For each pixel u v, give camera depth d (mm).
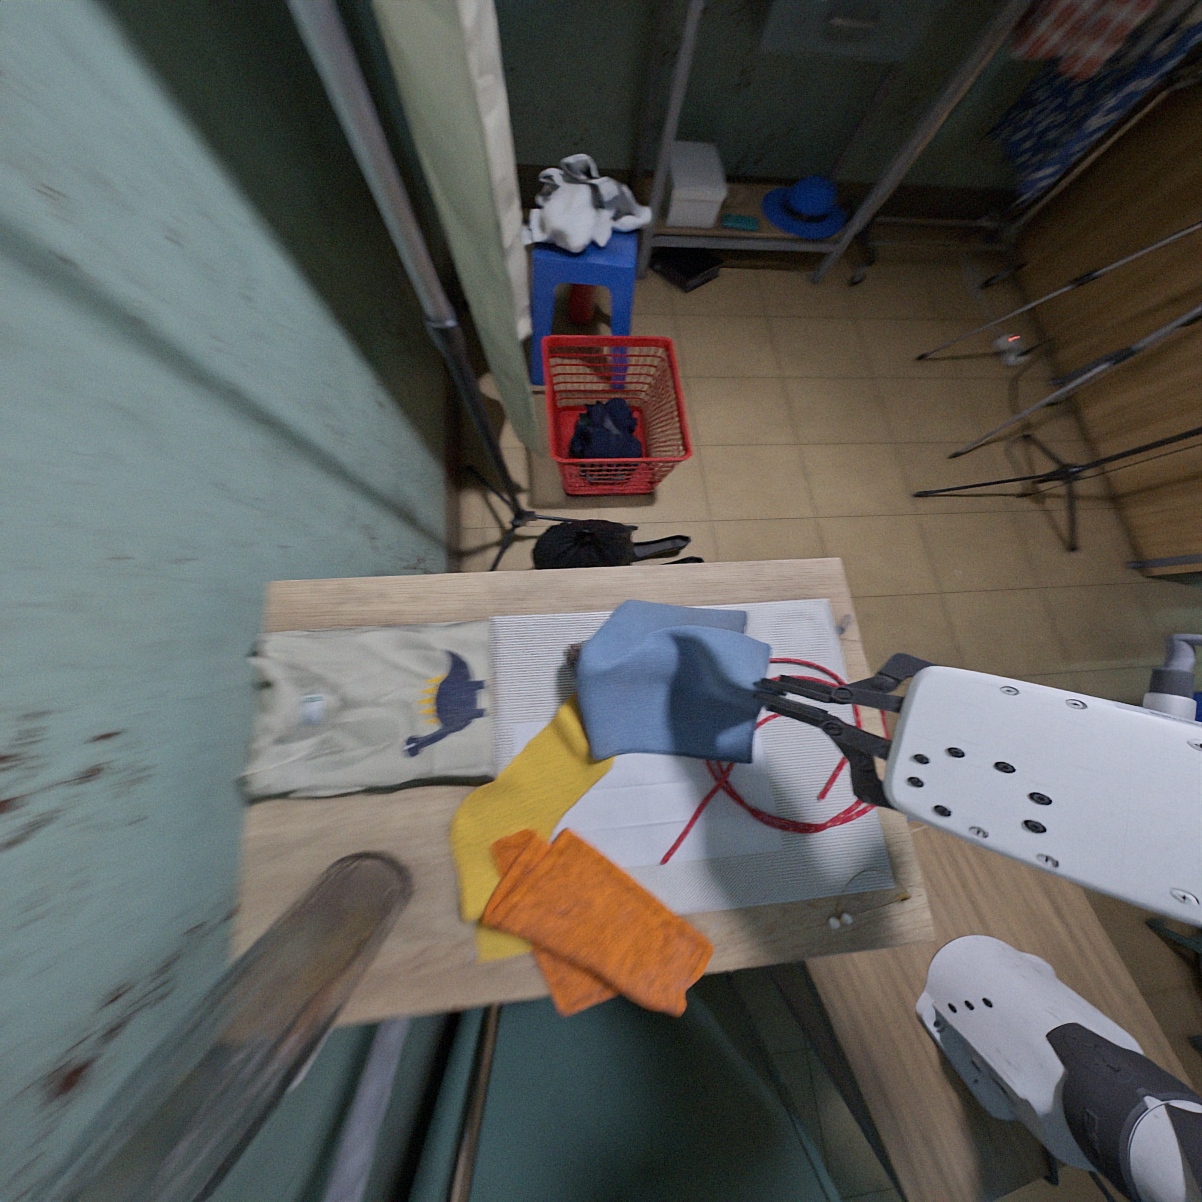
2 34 218
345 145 617
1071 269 1388
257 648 298
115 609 249
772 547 1196
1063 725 142
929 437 1341
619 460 893
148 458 277
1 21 218
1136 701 1168
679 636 297
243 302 378
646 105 1129
